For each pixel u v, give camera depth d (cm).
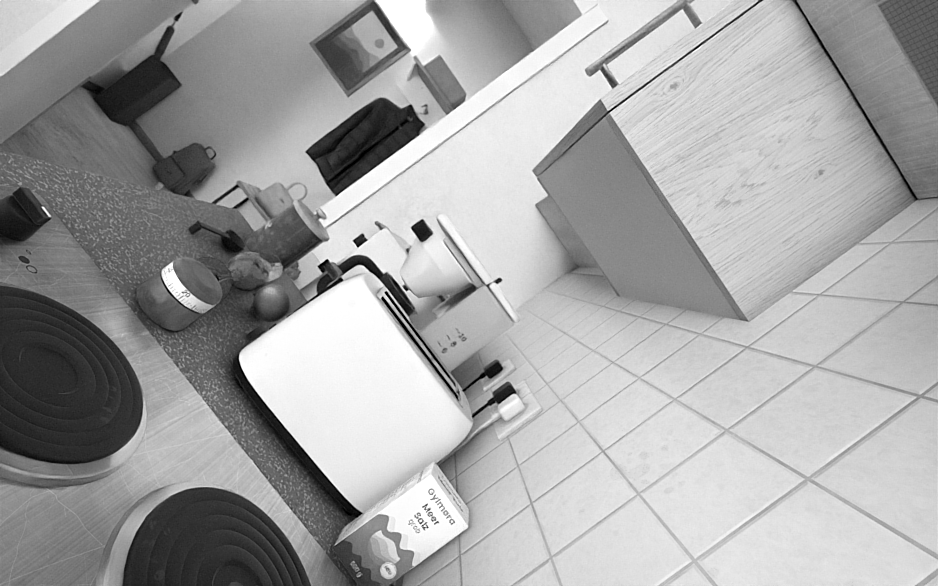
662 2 162.0
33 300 36.0
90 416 34.0
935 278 44.4
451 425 59.4
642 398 59.3
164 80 302.8
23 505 27.6
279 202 303.7
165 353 47.9
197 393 48.3
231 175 329.6
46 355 34.2
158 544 32.2
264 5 322.8
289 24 324.3
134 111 310.1
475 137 162.4
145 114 324.3
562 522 48.1
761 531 33.4
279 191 303.4
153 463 37.9
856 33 52.4
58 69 165.1
